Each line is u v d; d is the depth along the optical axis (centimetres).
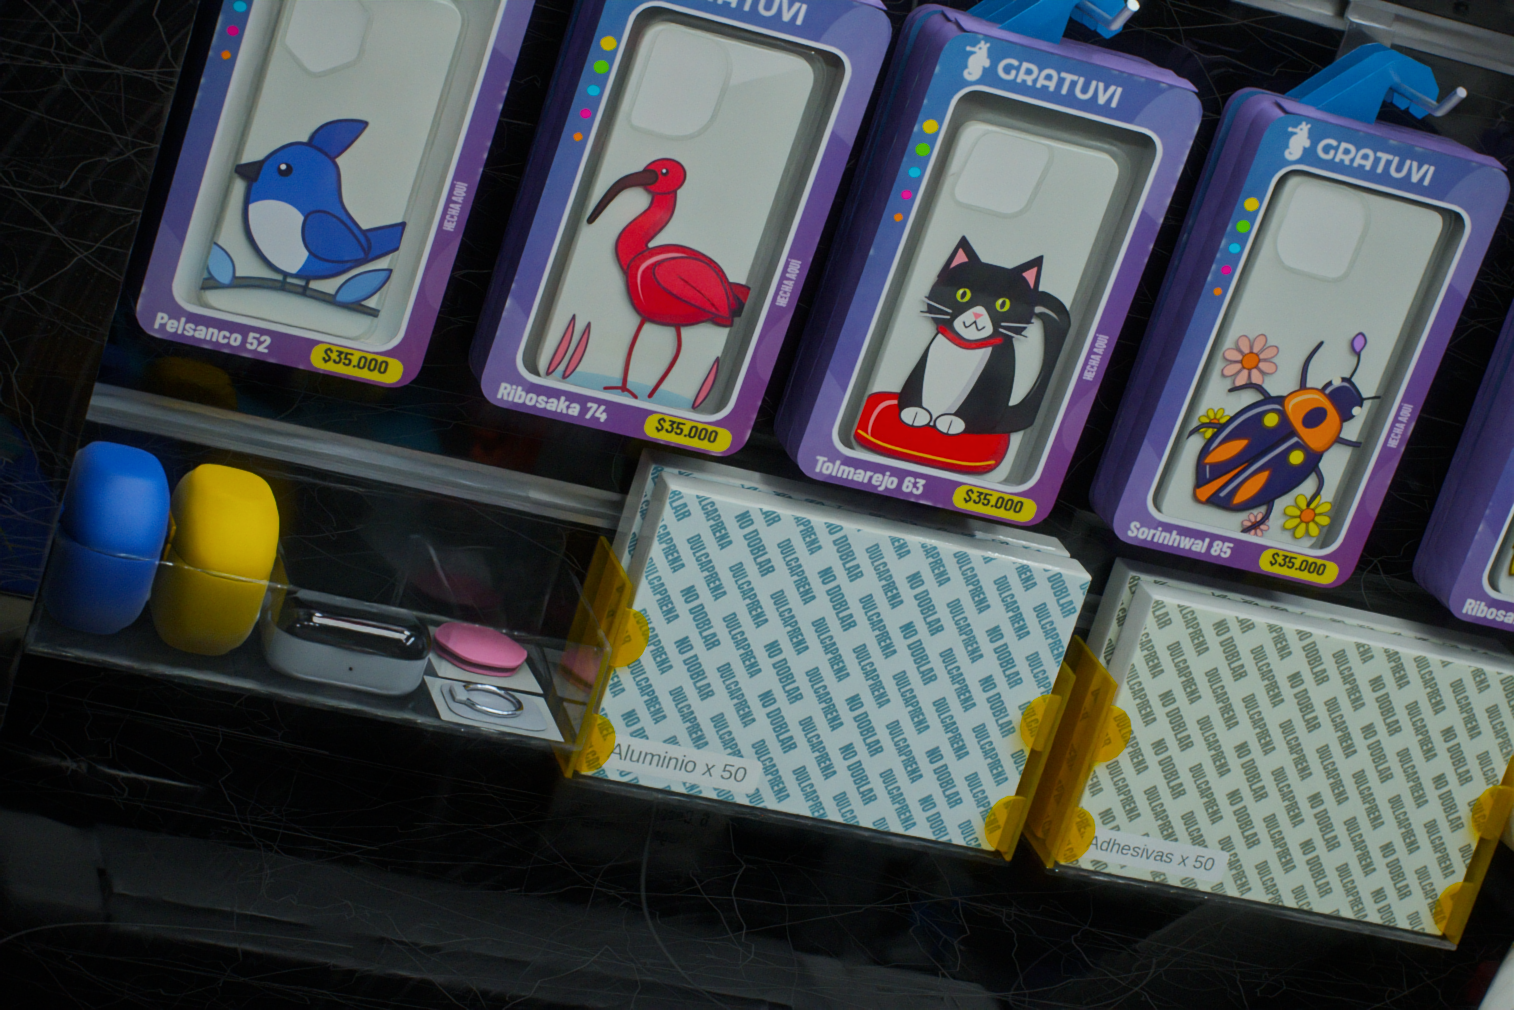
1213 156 171.8
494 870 177.4
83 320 142.3
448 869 176.8
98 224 141.3
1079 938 185.8
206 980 175.8
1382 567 182.9
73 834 171.9
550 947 179.4
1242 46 172.3
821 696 172.2
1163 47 171.5
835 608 170.9
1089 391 169.5
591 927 179.5
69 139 140.0
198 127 156.3
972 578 172.0
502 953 178.9
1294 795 179.6
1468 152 171.1
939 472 169.5
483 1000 179.5
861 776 174.1
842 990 183.7
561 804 177.0
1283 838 180.3
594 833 177.9
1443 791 181.5
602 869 178.6
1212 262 169.3
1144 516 173.4
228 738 172.1
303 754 173.2
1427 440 181.2
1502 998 183.5
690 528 167.9
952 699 173.8
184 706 171.1
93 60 139.2
